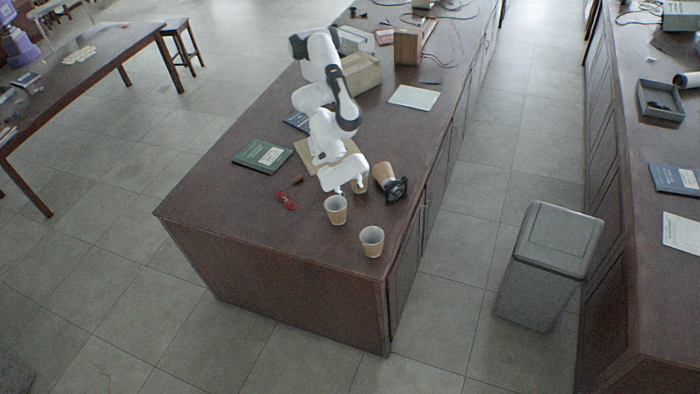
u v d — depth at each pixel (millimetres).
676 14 2737
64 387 2260
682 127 2100
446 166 2698
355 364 2279
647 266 1543
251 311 2539
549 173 3173
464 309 2456
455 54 2735
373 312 1874
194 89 4430
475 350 2284
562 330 2319
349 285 1753
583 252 1796
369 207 1853
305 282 1898
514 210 2945
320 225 1802
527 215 1887
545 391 2101
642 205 1751
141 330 2500
